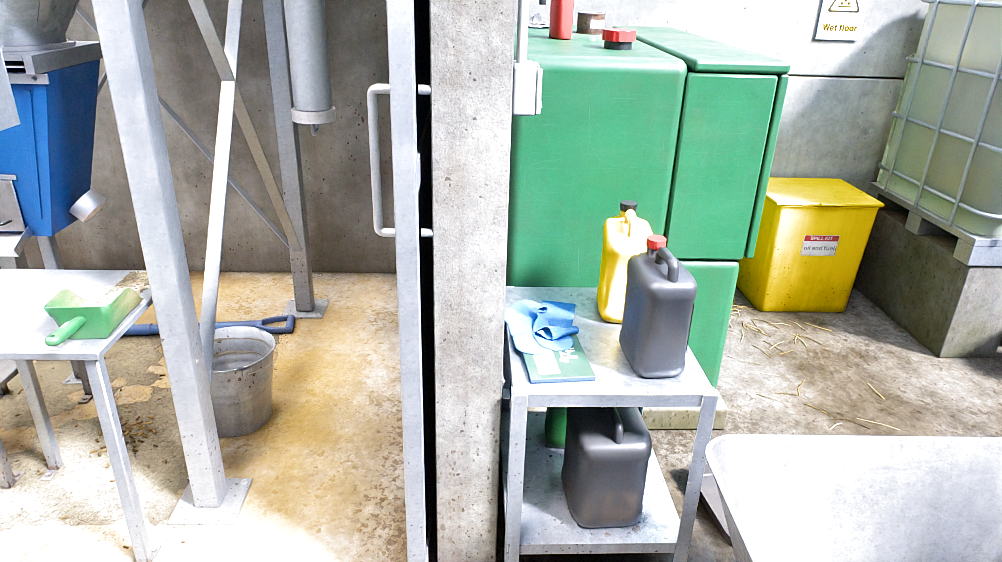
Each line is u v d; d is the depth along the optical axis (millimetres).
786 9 2973
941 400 2521
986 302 2702
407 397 1392
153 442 2162
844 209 2931
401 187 1208
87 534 1813
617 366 1606
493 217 1344
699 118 1884
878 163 3209
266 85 3007
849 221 2957
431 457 1987
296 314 2964
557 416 1958
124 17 1371
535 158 1911
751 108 1879
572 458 1717
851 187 3139
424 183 1560
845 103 3156
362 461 2113
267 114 3059
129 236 3268
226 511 1893
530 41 2145
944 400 2522
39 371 2505
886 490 1349
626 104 1859
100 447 2124
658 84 1841
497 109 1257
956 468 1349
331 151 3141
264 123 3075
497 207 1336
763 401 2480
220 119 2008
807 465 1338
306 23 1703
